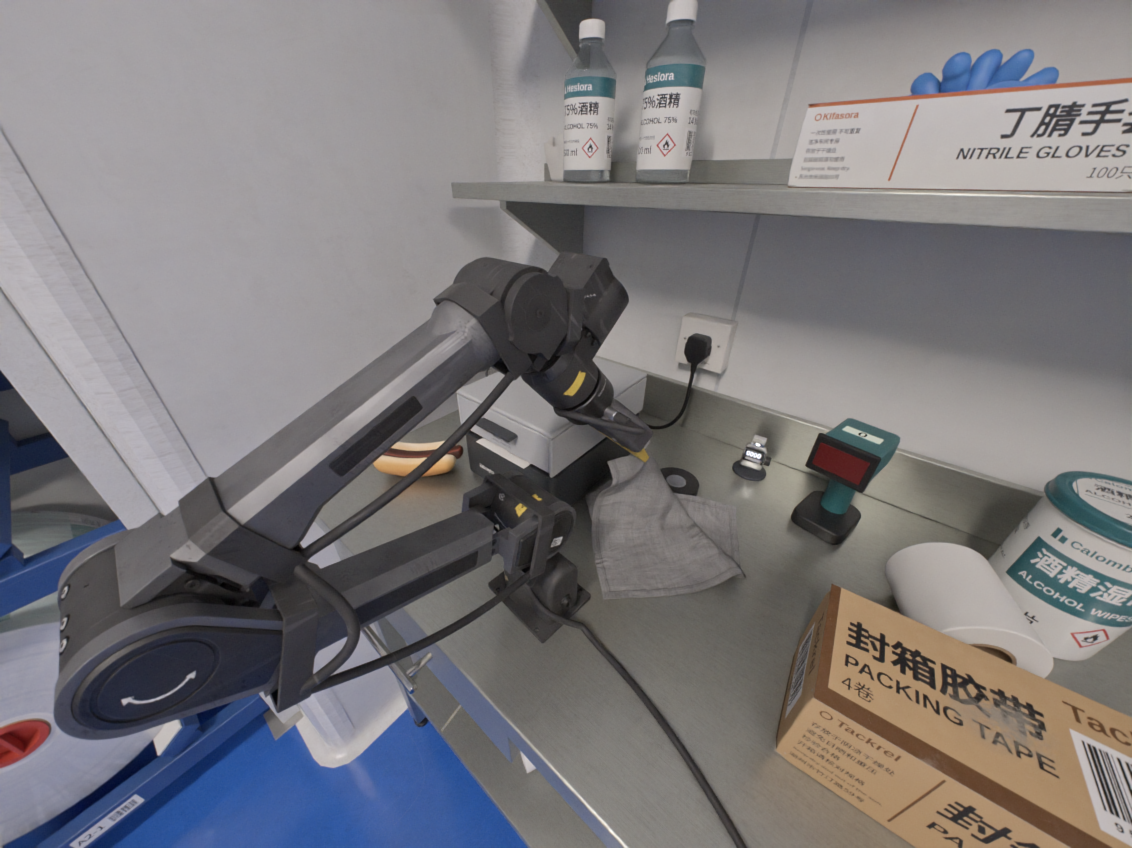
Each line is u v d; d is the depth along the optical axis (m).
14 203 0.389
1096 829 0.232
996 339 0.483
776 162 0.541
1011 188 0.320
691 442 0.754
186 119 0.455
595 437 0.582
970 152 0.325
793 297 0.602
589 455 0.587
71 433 0.598
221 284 0.528
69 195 0.412
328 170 0.576
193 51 0.442
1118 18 0.355
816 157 0.385
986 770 0.255
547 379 0.336
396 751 1.038
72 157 0.406
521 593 0.449
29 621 0.683
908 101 0.335
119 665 0.168
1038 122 0.300
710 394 0.732
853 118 0.359
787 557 0.527
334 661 0.234
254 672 0.214
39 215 0.402
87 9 0.383
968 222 0.302
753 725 0.366
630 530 0.556
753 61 0.524
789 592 0.483
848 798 0.319
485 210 0.800
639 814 0.315
